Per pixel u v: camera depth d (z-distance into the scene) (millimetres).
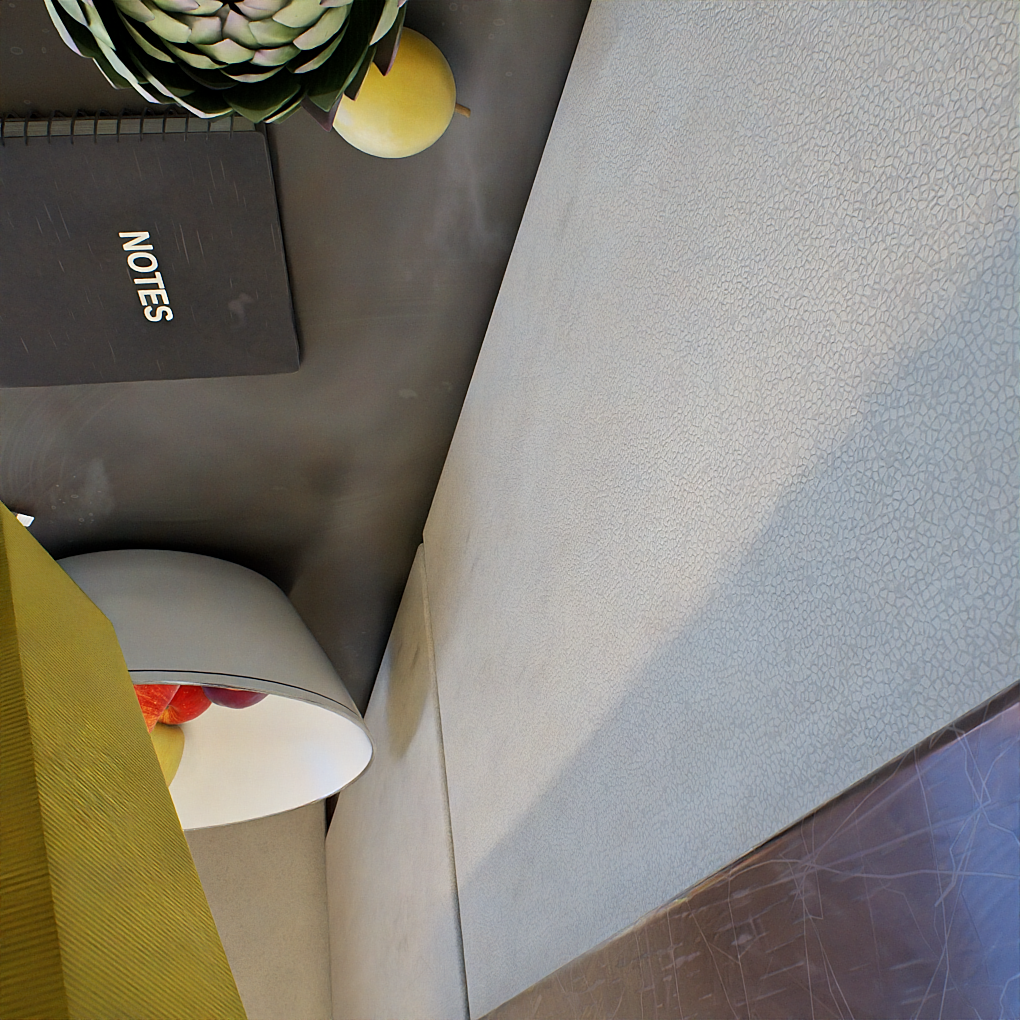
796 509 243
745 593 267
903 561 205
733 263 274
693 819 295
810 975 171
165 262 462
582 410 389
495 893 505
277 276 479
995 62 181
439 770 638
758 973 187
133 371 521
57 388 542
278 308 496
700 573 292
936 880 141
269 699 814
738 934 194
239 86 280
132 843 60
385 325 534
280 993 1227
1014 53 177
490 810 516
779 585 251
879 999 153
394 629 805
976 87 186
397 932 781
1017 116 176
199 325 499
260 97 278
